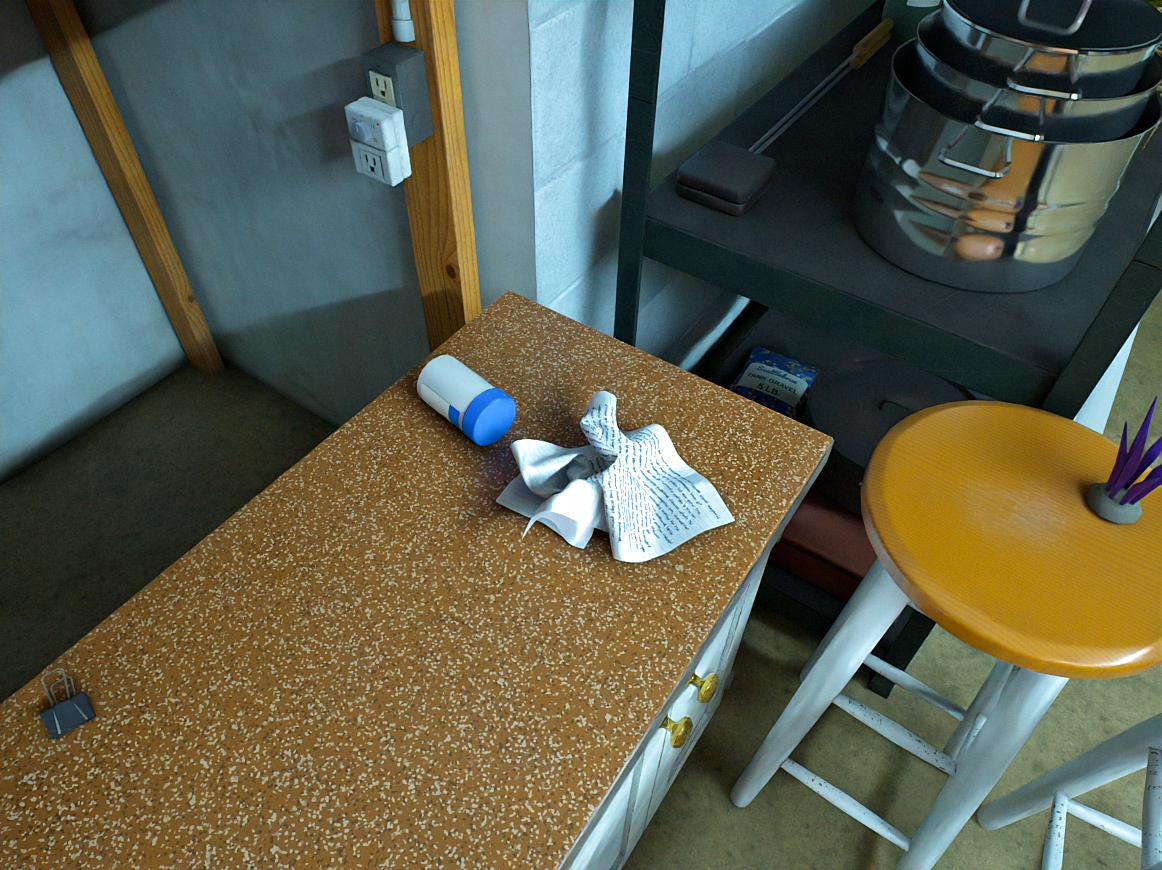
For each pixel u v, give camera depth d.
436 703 0.664
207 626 0.706
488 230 1.155
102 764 0.625
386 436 0.859
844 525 1.442
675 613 0.725
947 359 0.977
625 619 0.720
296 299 1.605
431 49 0.931
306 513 0.790
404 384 0.913
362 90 1.125
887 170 1.002
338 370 1.690
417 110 0.972
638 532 0.767
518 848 0.592
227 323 1.863
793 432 0.876
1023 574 0.764
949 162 0.885
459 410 0.825
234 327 1.855
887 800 1.338
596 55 1.037
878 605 0.884
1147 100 0.883
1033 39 0.835
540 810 0.610
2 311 1.583
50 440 1.786
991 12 0.878
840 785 1.352
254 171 1.407
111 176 1.606
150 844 0.588
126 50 1.403
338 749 0.637
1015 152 0.876
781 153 1.230
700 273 1.113
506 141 1.031
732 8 1.304
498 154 1.053
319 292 1.536
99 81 1.456
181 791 0.613
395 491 0.810
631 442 0.805
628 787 0.918
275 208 1.442
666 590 0.741
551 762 0.634
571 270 1.230
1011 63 0.855
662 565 0.759
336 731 0.647
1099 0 0.905
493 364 0.938
